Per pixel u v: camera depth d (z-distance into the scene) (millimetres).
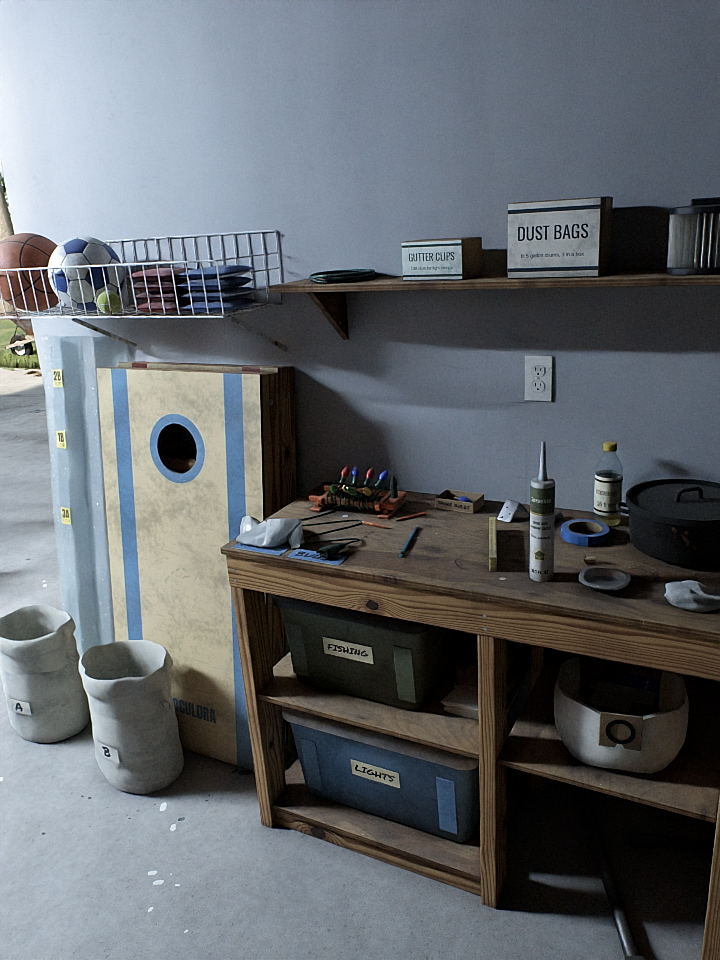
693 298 1709
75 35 2247
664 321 1751
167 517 2355
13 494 5175
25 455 6097
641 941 1759
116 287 2298
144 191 2307
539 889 1913
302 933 1837
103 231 2428
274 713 2113
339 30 1886
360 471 2261
